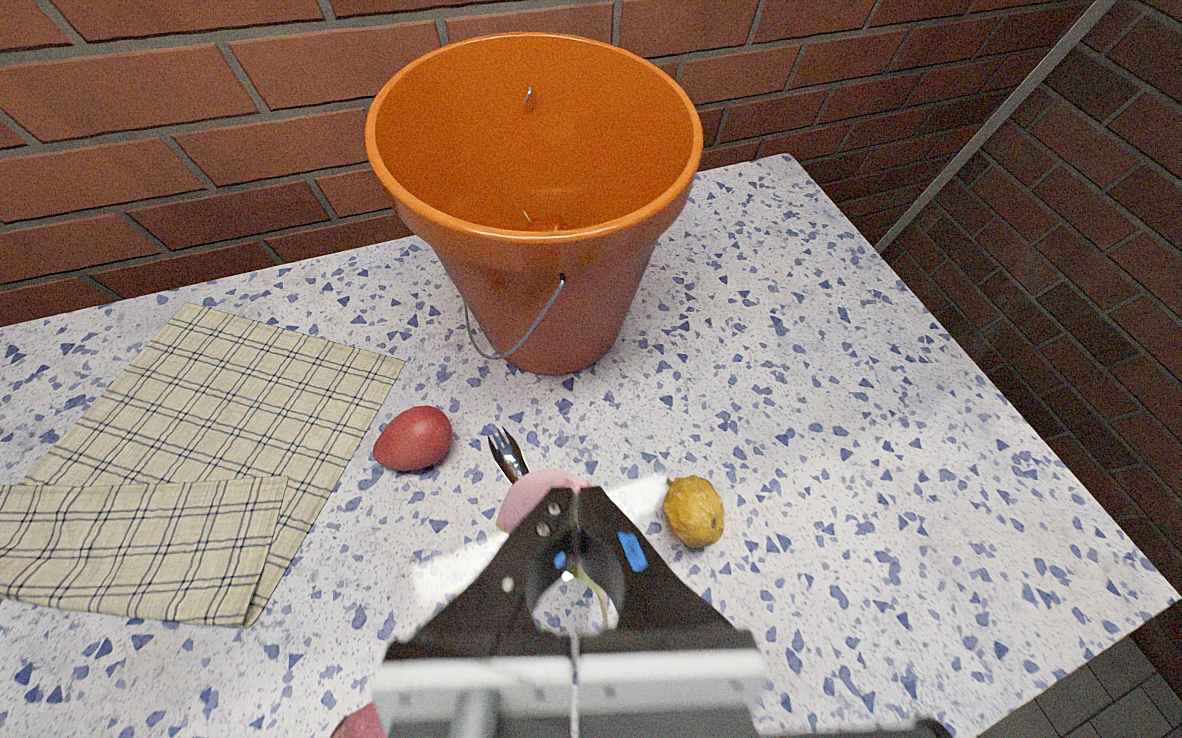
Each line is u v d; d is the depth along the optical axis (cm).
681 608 11.5
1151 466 101.5
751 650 9.6
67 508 41.9
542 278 31.9
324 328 54.1
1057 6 82.2
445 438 43.8
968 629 42.6
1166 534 102.5
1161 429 98.1
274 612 39.6
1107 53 89.5
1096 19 88.9
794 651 40.8
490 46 38.0
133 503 42.9
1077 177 99.1
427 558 42.6
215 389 49.3
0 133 44.6
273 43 46.2
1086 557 46.7
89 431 46.1
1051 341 112.8
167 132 49.5
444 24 50.2
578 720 9.4
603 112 42.6
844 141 93.6
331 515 43.9
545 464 47.7
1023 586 44.9
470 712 8.4
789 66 72.1
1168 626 107.1
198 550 41.4
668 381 53.6
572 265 29.3
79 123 46.1
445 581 41.7
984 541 46.8
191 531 42.2
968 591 44.3
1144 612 44.4
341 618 39.8
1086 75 93.2
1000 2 76.5
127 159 50.3
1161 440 98.6
